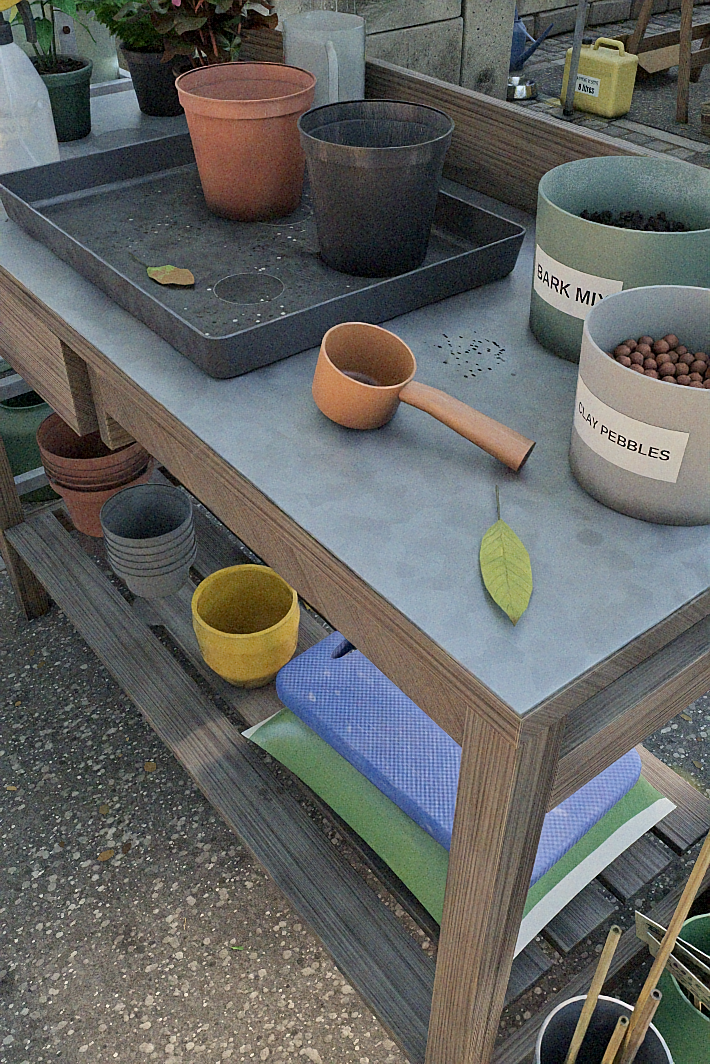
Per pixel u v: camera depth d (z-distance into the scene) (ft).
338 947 3.526
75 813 4.784
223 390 2.575
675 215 2.817
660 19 17.985
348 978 3.457
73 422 3.262
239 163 3.258
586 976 3.505
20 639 5.698
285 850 3.831
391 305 2.830
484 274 3.017
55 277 3.103
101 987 4.123
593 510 2.181
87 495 4.821
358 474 2.285
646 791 3.811
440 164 2.924
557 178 2.733
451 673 1.864
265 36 4.376
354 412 2.355
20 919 4.358
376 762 3.578
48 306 2.962
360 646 2.315
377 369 2.517
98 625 4.790
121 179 3.680
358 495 2.223
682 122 13.166
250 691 4.463
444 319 2.886
